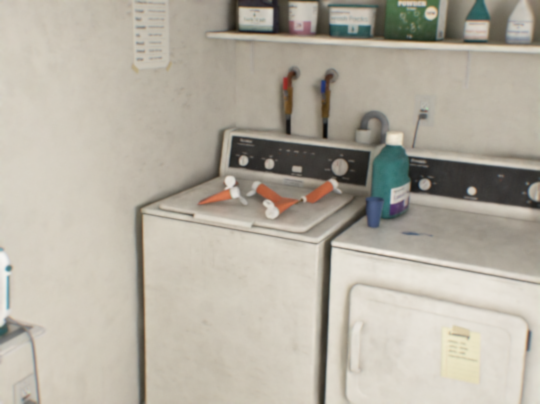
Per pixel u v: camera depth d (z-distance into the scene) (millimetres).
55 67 2264
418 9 2673
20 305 2275
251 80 3233
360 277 2331
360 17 2765
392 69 2948
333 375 2461
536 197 2568
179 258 2628
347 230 2449
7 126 2128
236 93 3281
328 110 3050
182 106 2910
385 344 2319
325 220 2550
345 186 2887
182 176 2980
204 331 2655
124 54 2547
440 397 2280
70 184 2392
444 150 2934
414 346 2277
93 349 2625
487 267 2152
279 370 2552
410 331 2271
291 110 3130
